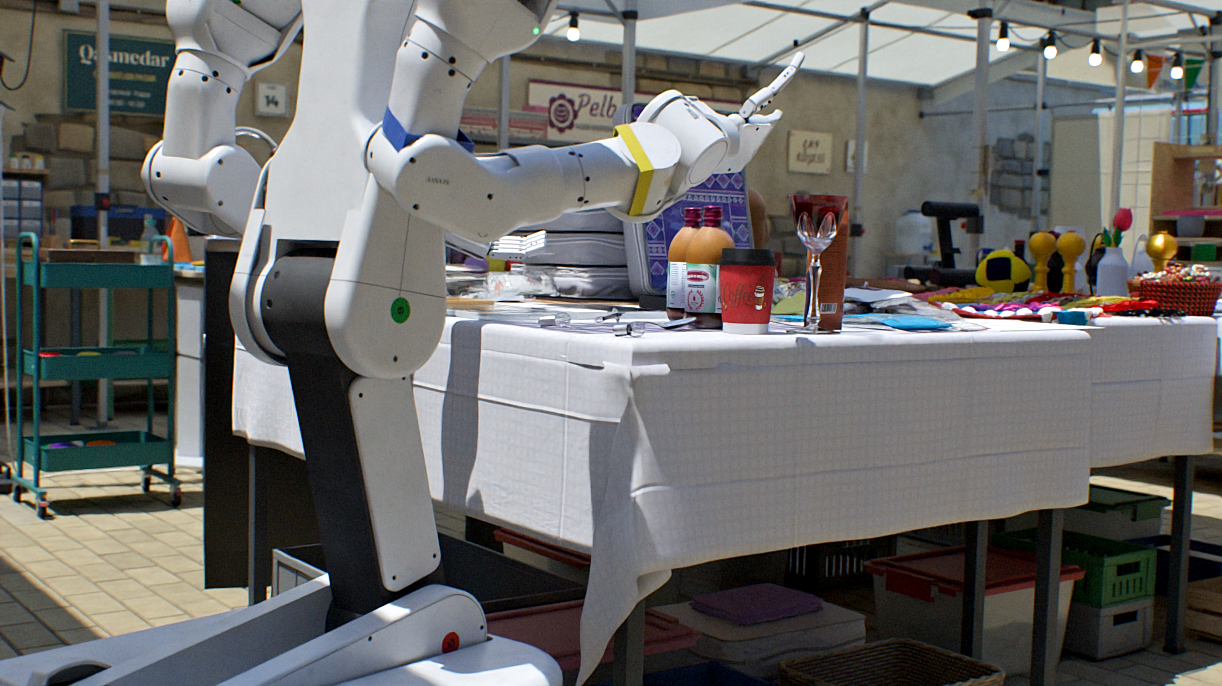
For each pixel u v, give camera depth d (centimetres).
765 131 185.1
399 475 168.7
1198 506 503.1
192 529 417.8
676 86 910.3
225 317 344.5
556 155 161.3
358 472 164.9
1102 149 922.6
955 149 1071.4
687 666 237.8
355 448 164.2
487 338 211.6
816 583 360.5
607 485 186.5
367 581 169.8
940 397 218.5
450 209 152.2
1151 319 295.9
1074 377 237.8
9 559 374.0
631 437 181.1
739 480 194.2
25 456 446.4
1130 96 989.8
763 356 196.1
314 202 162.8
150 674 157.3
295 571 286.1
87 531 411.1
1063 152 945.5
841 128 998.1
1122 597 309.6
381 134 155.4
